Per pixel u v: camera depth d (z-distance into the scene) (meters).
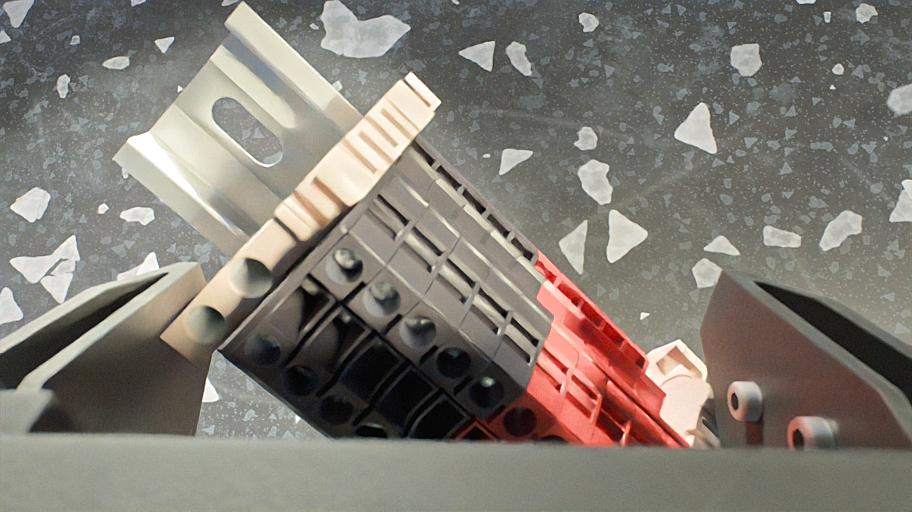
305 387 0.084
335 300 0.081
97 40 0.366
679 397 0.107
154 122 0.350
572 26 0.343
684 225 0.312
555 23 0.344
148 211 0.338
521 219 0.319
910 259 0.299
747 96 0.325
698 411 0.101
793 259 0.303
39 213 0.343
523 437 0.083
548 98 0.334
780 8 0.335
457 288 0.082
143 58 0.361
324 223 0.082
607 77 0.334
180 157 0.113
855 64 0.324
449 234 0.085
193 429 0.100
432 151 0.109
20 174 0.350
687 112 0.326
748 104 0.324
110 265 0.332
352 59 0.350
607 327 0.120
